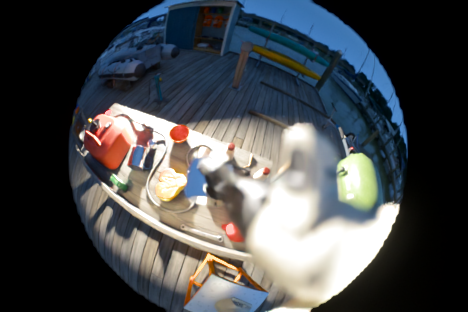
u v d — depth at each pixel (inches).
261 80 114.96
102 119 16.20
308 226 2.23
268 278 38.21
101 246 20.74
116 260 22.26
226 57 140.39
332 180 3.24
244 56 75.02
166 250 36.41
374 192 11.35
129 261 26.74
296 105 111.84
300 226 2.33
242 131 75.95
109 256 20.64
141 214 14.76
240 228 4.26
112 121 16.89
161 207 19.15
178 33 113.35
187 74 97.94
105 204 35.09
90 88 63.90
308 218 2.30
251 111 84.56
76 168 30.57
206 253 40.26
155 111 68.43
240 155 29.13
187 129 27.25
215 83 97.40
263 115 84.58
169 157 24.66
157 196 20.21
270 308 27.26
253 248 3.13
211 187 9.38
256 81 116.50
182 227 18.83
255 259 3.09
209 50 138.42
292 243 2.28
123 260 24.92
